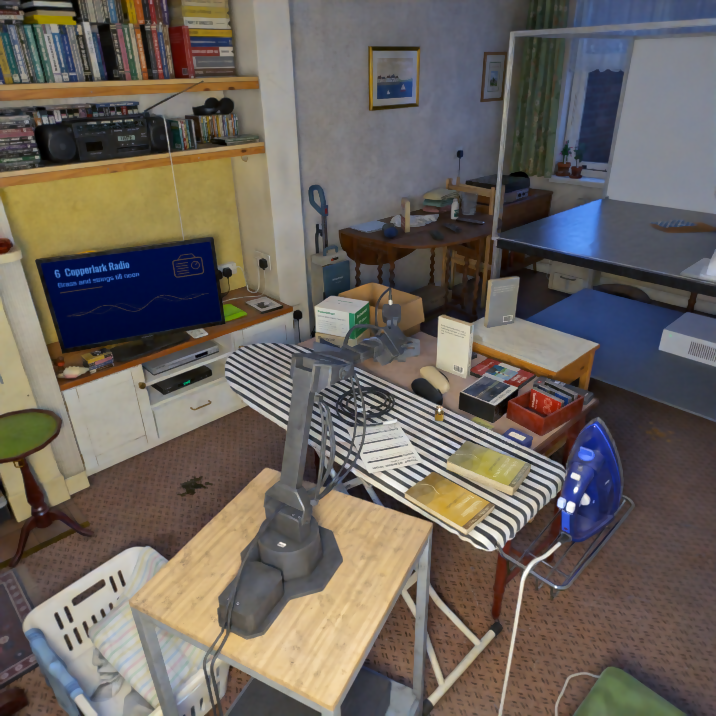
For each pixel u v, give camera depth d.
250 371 1.920
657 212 3.448
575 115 4.585
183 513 2.425
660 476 2.575
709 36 3.122
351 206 3.774
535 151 4.629
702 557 2.152
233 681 1.754
